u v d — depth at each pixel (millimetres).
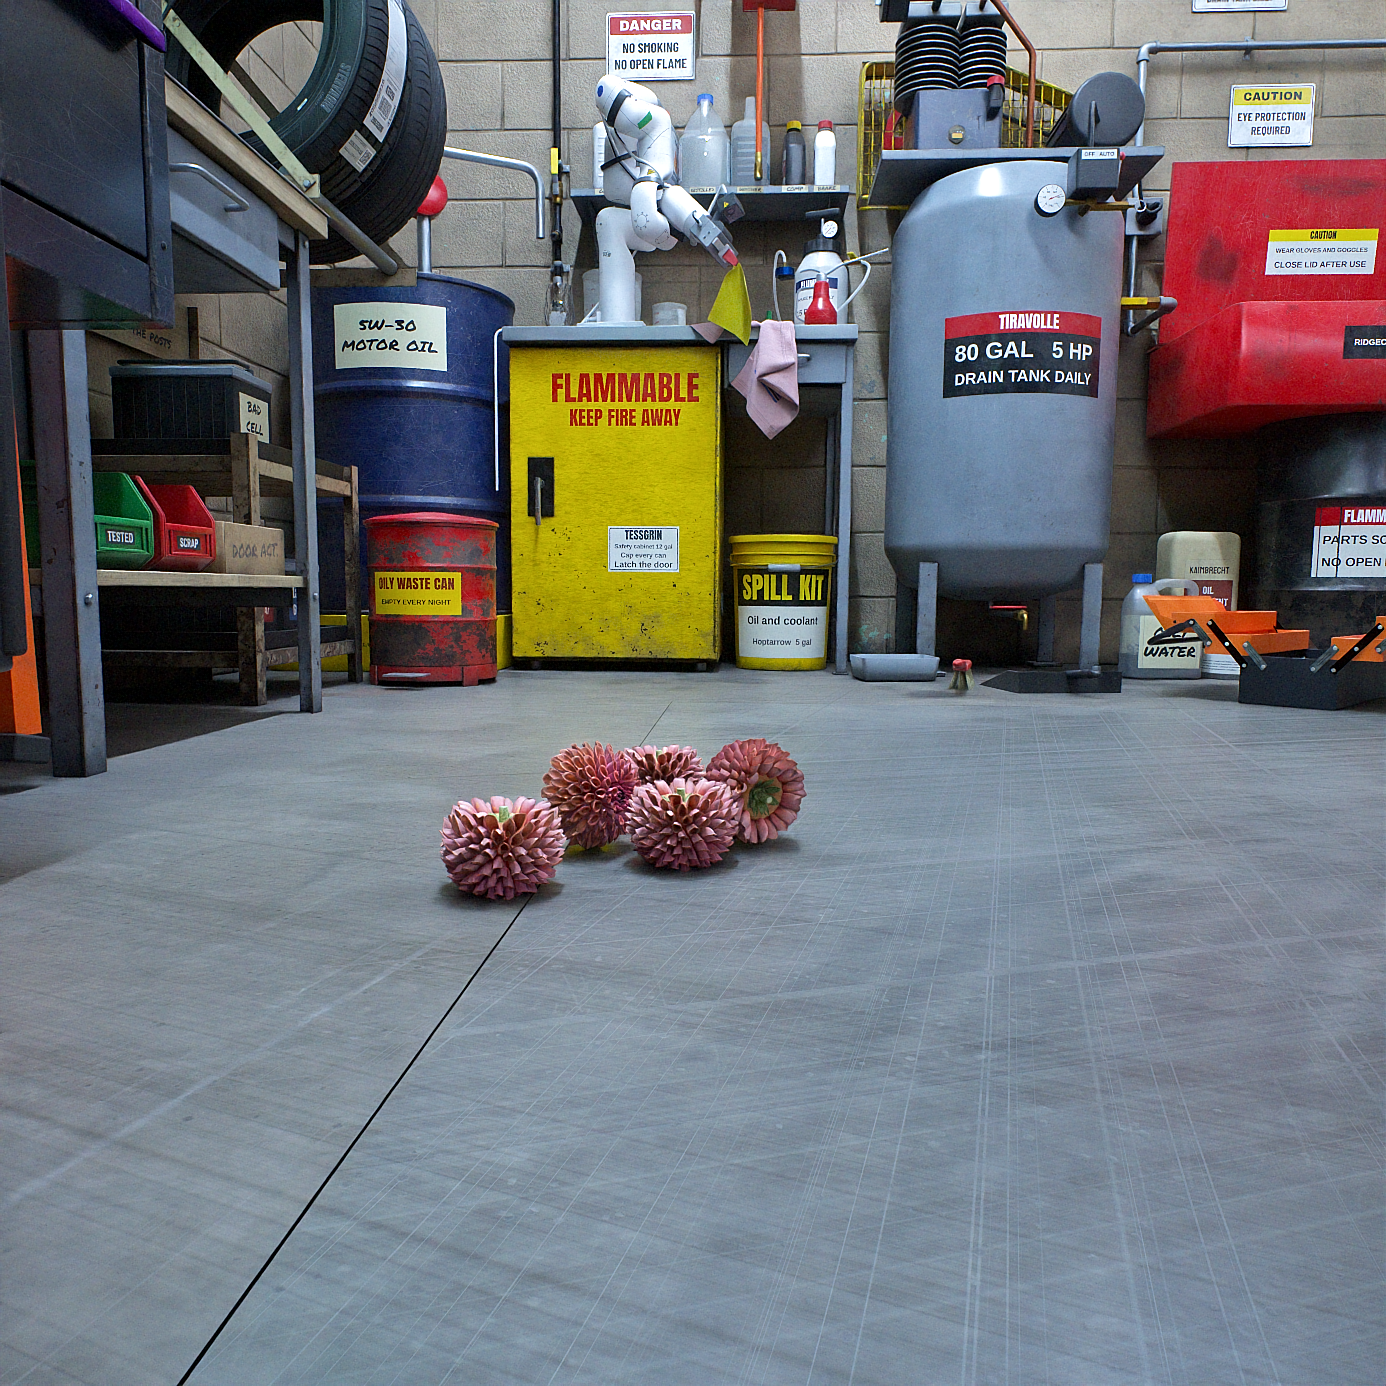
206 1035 507
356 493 2371
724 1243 349
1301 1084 466
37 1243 346
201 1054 487
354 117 1845
